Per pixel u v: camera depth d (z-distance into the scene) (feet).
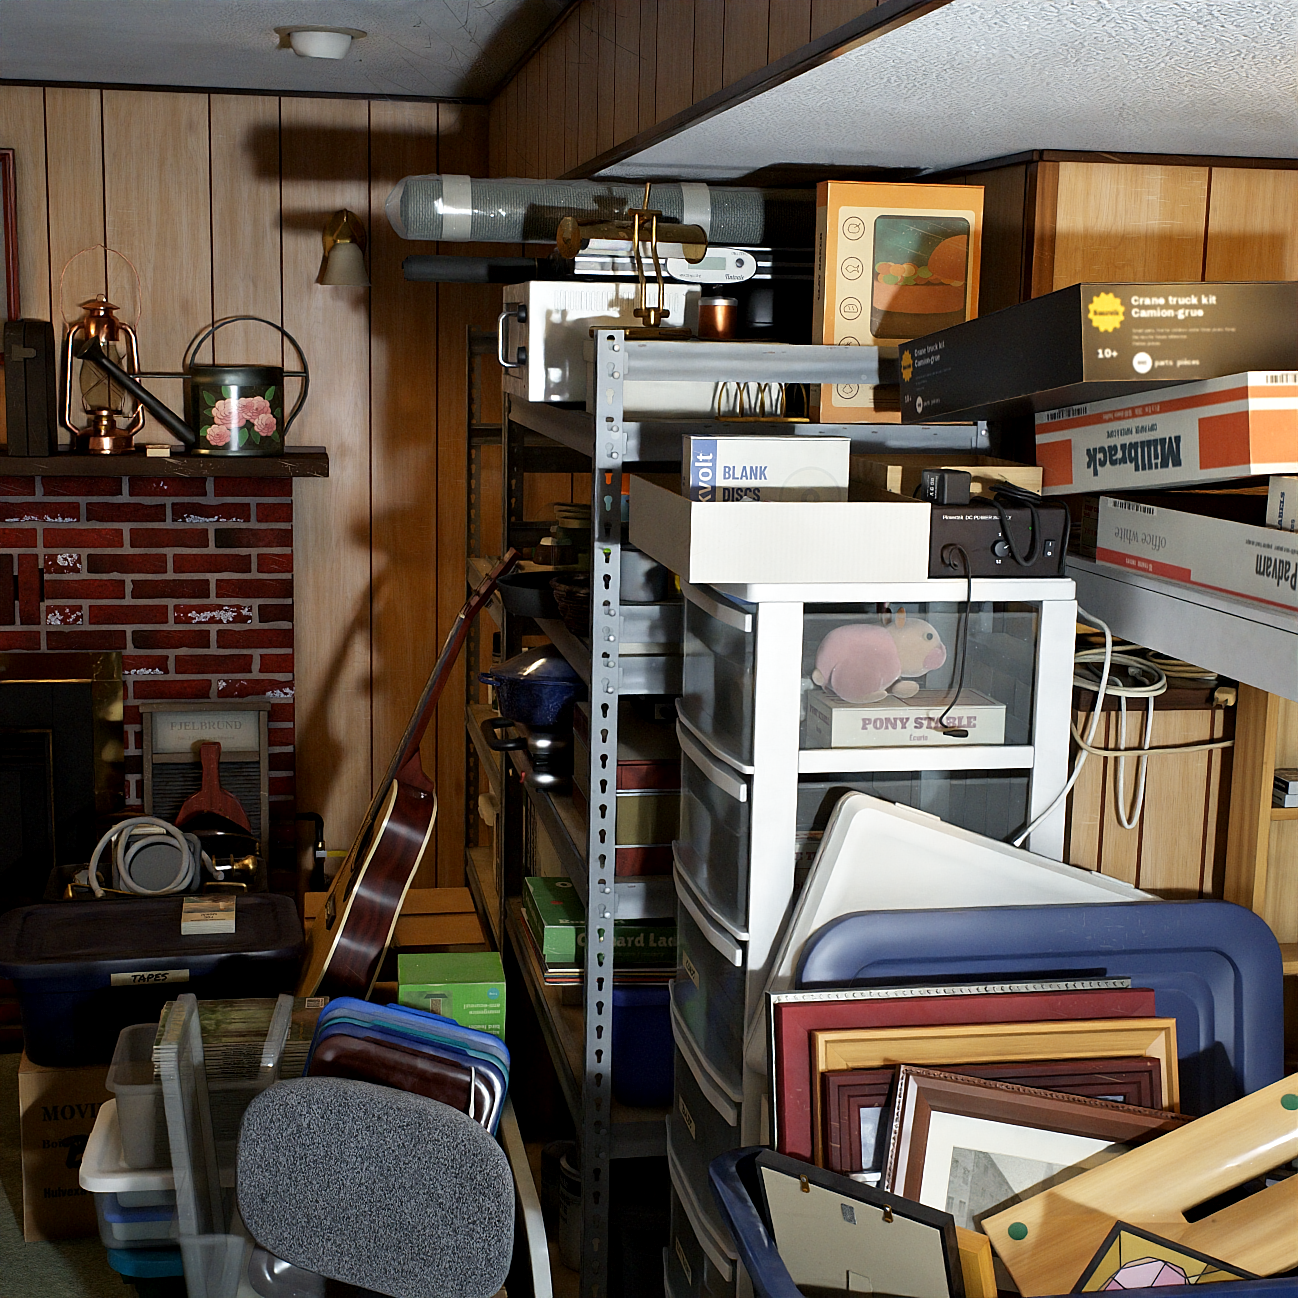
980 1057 7.151
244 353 16.590
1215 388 7.103
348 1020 9.412
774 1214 6.513
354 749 17.333
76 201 16.142
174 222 16.309
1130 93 6.992
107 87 16.003
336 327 16.691
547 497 17.266
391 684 17.295
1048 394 7.557
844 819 7.639
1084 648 9.055
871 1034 7.062
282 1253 8.285
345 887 12.652
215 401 15.964
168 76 15.508
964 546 7.840
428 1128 7.906
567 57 11.840
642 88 9.316
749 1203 6.773
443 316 16.838
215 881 14.858
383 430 16.909
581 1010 11.240
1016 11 5.258
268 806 16.703
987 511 7.833
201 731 16.634
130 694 16.560
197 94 16.172
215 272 16.436
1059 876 7.793
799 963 7.571
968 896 7.728
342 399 16.802
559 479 17.259
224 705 16.556
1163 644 7.590
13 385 15.572
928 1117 6.888
